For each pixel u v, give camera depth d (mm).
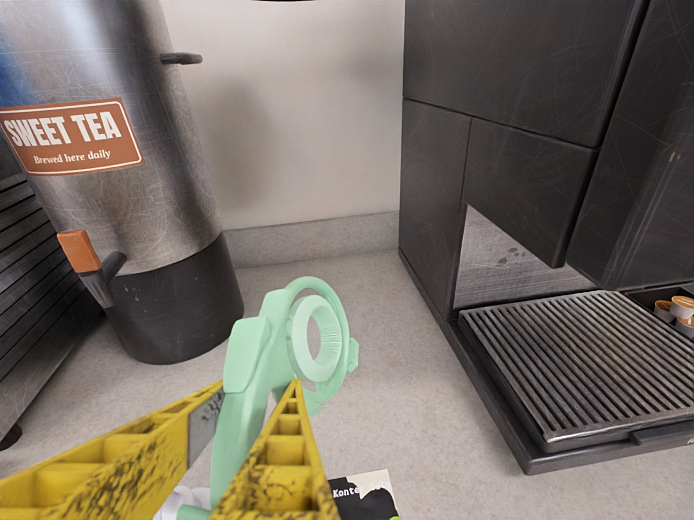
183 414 111
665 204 193
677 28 165
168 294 491
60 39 325
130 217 421
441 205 483
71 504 66
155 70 395
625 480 364
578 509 344
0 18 305
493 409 404
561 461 345
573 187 241
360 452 409
